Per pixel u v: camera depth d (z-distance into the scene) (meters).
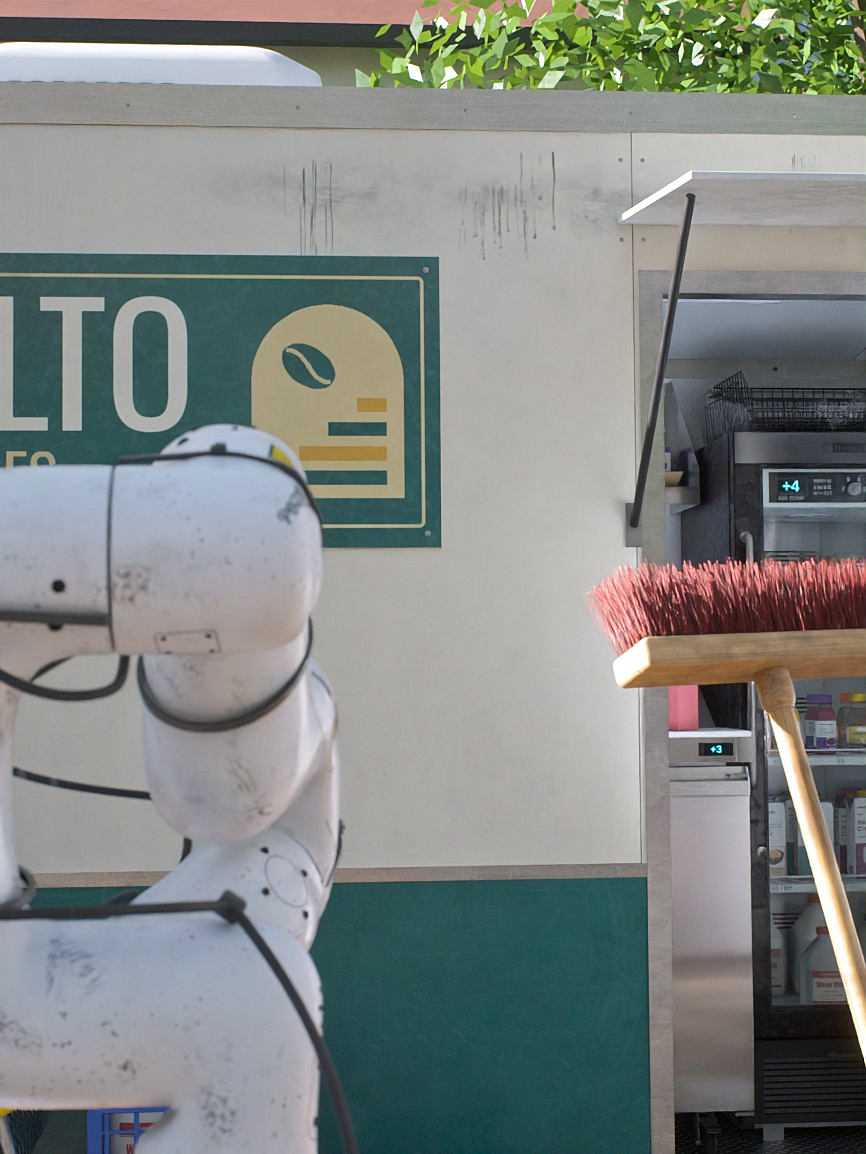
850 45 9.081
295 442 3.383
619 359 3.446
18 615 0.769
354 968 3.351
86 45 4.073
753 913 4.614
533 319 3.437
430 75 9.026
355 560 3.389
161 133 3.399
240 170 3.407
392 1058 3.349
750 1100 4.344
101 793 1.017
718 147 3.481
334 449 3.388
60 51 4.045
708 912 4.358
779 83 8.756
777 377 5.343
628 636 1.793
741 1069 4.346
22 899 0.812
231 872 0.941
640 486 3.357
